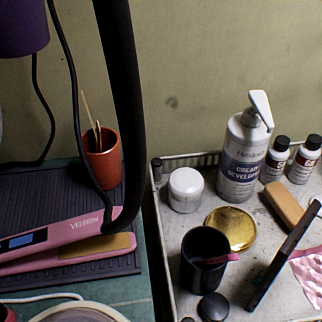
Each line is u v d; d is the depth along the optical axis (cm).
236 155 50.2
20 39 28.0
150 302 40.3
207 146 63.5
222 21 45.8
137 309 39.8
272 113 59.8
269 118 42.1
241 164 51.0
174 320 40.5
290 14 46.5
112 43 5.5
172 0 42.7
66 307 31.7
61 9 41.5
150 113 55.6
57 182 53.2
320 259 51.0
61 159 57.4
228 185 55.6
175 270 50.0
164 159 60.3
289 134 64.5
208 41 47.6
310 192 60.3
